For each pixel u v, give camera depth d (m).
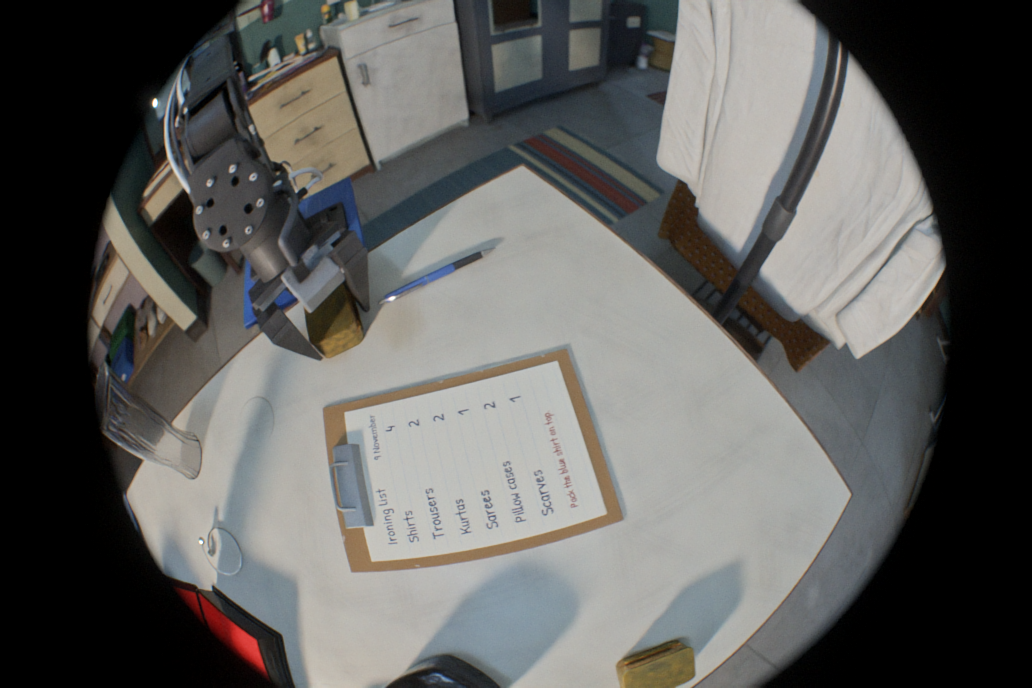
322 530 0.286
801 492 0.277
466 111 1.725
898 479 0.766
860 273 0.310
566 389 0.346
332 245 0.300
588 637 0.235
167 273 0.999
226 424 0.335
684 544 0.273
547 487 0.304
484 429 0.331
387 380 0.361
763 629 0.648
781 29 0.199
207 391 0.355
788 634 0.587
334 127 1.319
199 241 1.289
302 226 0.282
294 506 0.296
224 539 0.263
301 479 0.310
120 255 0.642
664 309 0.388
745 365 0.352
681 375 0.352
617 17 1.779
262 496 0.297
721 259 0.733
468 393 0.348
